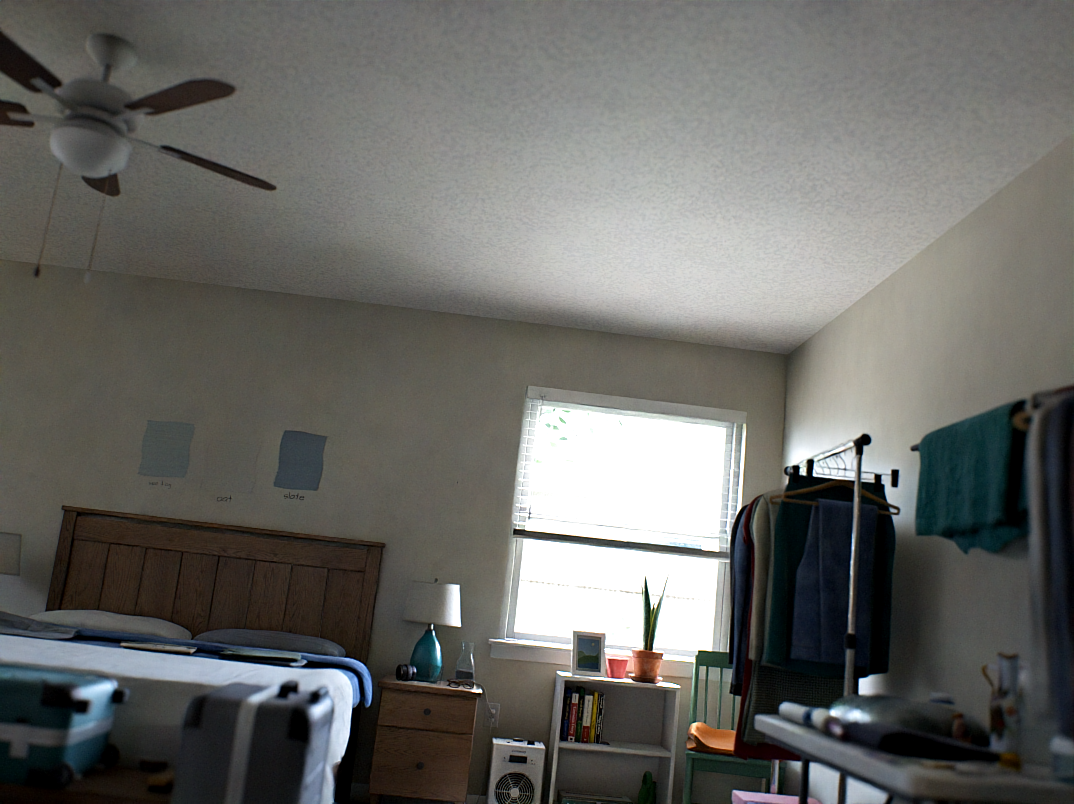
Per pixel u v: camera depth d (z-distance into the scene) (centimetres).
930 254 357.6
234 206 396.5
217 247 448.4
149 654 345.2
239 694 231.1
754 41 247.5
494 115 300.3
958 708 298.1
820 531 331.0
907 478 355.3
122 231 440.0
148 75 297.0
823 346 464.9
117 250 467.6
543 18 247.7
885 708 263.4
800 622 327.2
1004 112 266.0
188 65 288.8
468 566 487.5
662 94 277.7
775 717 292.0
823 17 234.4
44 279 500.3
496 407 504.0
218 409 493.8
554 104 289.8
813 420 466.9
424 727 431.3
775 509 351.7
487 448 499.6
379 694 472.7
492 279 452.4
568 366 510.8
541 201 360.1
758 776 414.3
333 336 505.2
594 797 455.8
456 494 494.0
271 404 496.1
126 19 267.1
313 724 222.4
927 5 225.2
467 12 248.6
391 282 472.5
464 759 429.8
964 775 194.2
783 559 335.1
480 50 265.4
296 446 492.9
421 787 426.3
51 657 296.0
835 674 329.2
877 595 338.2
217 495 485.5
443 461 496.7
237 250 449.7
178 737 256.4
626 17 243.5
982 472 264.7
